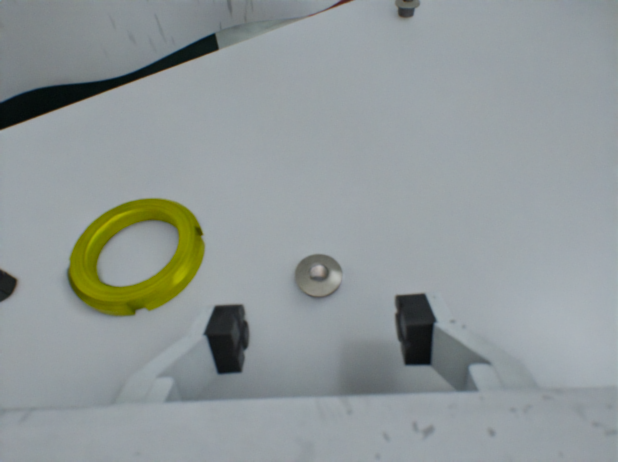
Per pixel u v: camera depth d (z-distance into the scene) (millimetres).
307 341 141
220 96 240
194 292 156
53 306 156
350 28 285
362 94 234
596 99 219
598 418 68
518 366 89
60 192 196
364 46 268
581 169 186
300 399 80
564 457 62
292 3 292
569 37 261
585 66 239
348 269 159
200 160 205
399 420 72
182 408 81
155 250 170
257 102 234
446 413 72
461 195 180
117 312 148
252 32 2174
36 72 249
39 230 181
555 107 216
